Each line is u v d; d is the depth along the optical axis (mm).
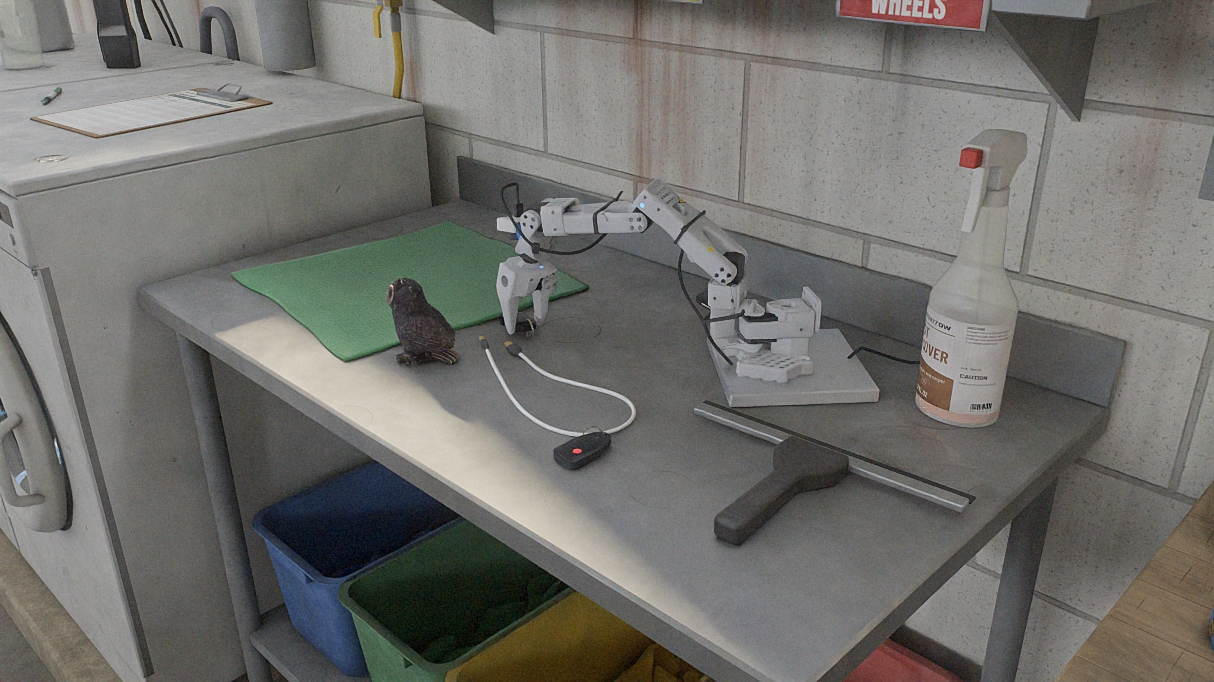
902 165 1222
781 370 1137
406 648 1375
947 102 1157
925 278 1247
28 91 1895
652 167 1516
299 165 1623
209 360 1529
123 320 1492
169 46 2379
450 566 1637
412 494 1883
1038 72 951
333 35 2024
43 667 2031
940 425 1083
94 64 2161
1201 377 1053
